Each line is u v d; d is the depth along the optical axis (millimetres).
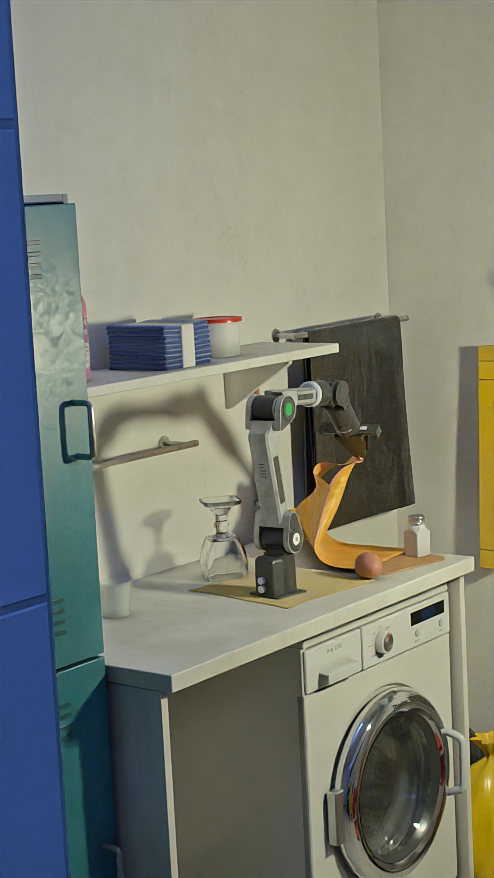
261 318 4355
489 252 4608
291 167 4428
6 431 721
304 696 3642
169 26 4020
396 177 4750
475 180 4603
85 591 3209
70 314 3143
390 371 4669
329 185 4567
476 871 4326
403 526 4900
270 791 3731
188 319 3890
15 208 719
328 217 4570
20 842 739
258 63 4297
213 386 4212
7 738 730
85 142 3810
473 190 4611
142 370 3782
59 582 3152
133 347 3787
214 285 4197
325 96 4534
